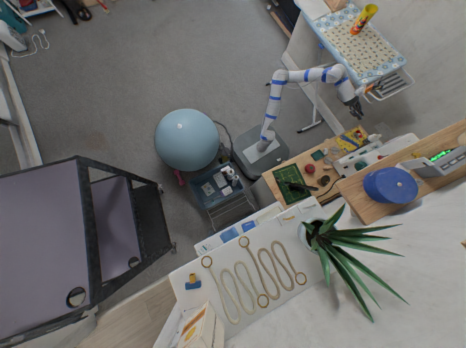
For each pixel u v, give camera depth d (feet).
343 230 1.184
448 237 1.283
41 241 2.369
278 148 5.332
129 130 6.545
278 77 3.551
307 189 3.414
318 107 6.676
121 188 3.799
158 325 5.013
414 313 0.912
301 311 1.225
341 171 3.495
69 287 2.233
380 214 1.939
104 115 6.699
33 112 6.704
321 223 1.367
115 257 3.452
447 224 1.412
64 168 2.620
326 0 4.185
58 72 7.159
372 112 5.009
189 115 4.589
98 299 2.247
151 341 4.930
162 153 4.696
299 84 7.043
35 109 6.736
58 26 7.720
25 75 7.100
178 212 5.790
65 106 6.783
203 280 1.418
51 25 7.725
